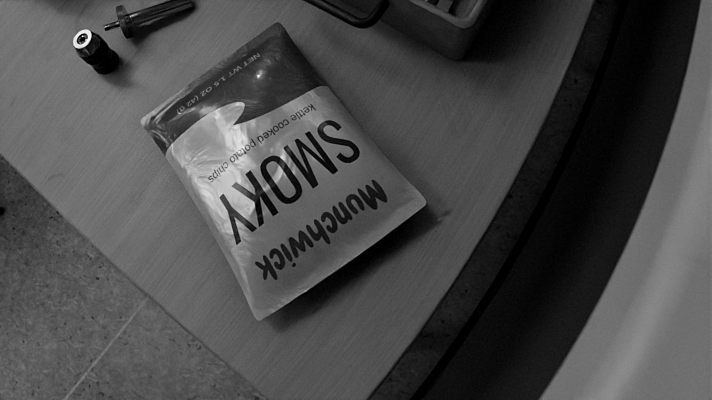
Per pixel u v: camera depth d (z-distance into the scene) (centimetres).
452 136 36.9
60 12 57.2
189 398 108.0
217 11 49.1
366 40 42.4
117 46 52.1
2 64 57.8
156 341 115.8
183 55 48.7
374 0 39.0
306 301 36.9
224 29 48.1
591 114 81.0
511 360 38.1
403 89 39.7
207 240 41.5
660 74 34.3
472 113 36.8
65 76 53.3
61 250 133.9
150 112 45.3
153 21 51.6
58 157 49.9
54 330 126.3
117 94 49.9
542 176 95.6
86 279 128.2
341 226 35.0
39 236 138.0
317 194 35.6
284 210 36.0
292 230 35.7
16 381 124.8
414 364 93.4
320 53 43.6
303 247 35.4
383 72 40.8
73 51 54.2
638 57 50.4
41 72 54.9
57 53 55.0
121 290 123.7
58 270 132.1
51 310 128.6
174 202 43.7
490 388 38.5
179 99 44.5
